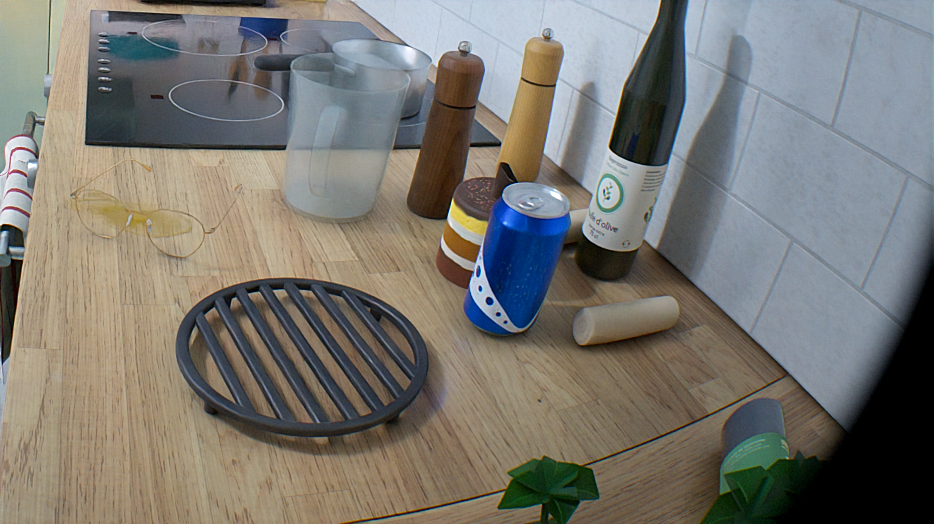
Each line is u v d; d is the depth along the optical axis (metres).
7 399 0.421
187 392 0.444
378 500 0.342
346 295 0.537
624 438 0.358
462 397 0.430
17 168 1.131
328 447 0.391
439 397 0.433
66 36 1.235
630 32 0.690
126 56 1.135
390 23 1.406
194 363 0.476
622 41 0.704
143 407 0.427
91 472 0.365
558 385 0.428
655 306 0.464
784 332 0.387
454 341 0.496
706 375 0.400
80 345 0.487
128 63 1.103
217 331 0.514
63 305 0.533
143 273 0.586
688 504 0.277
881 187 0.316
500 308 0.486
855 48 0.366
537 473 0.165
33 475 0.357
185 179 0.762
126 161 0.795
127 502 0.343
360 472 0.367
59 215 0.669
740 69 0.511
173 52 1.171
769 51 0.473
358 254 0.628
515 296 0.479
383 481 0.358
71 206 0.688
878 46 0.339
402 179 0.781
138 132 0.859
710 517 0.102
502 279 0.484
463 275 0.567
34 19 1.977
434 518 0.322
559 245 0.471
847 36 0.376
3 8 1.963
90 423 0.408
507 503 0.158
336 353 0.465
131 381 0.452
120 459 0.378
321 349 0.494
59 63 1.098
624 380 0.419
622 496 0.304
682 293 0.519
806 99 0.420
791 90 0.440
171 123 0.892
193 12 1.451
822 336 0.340
